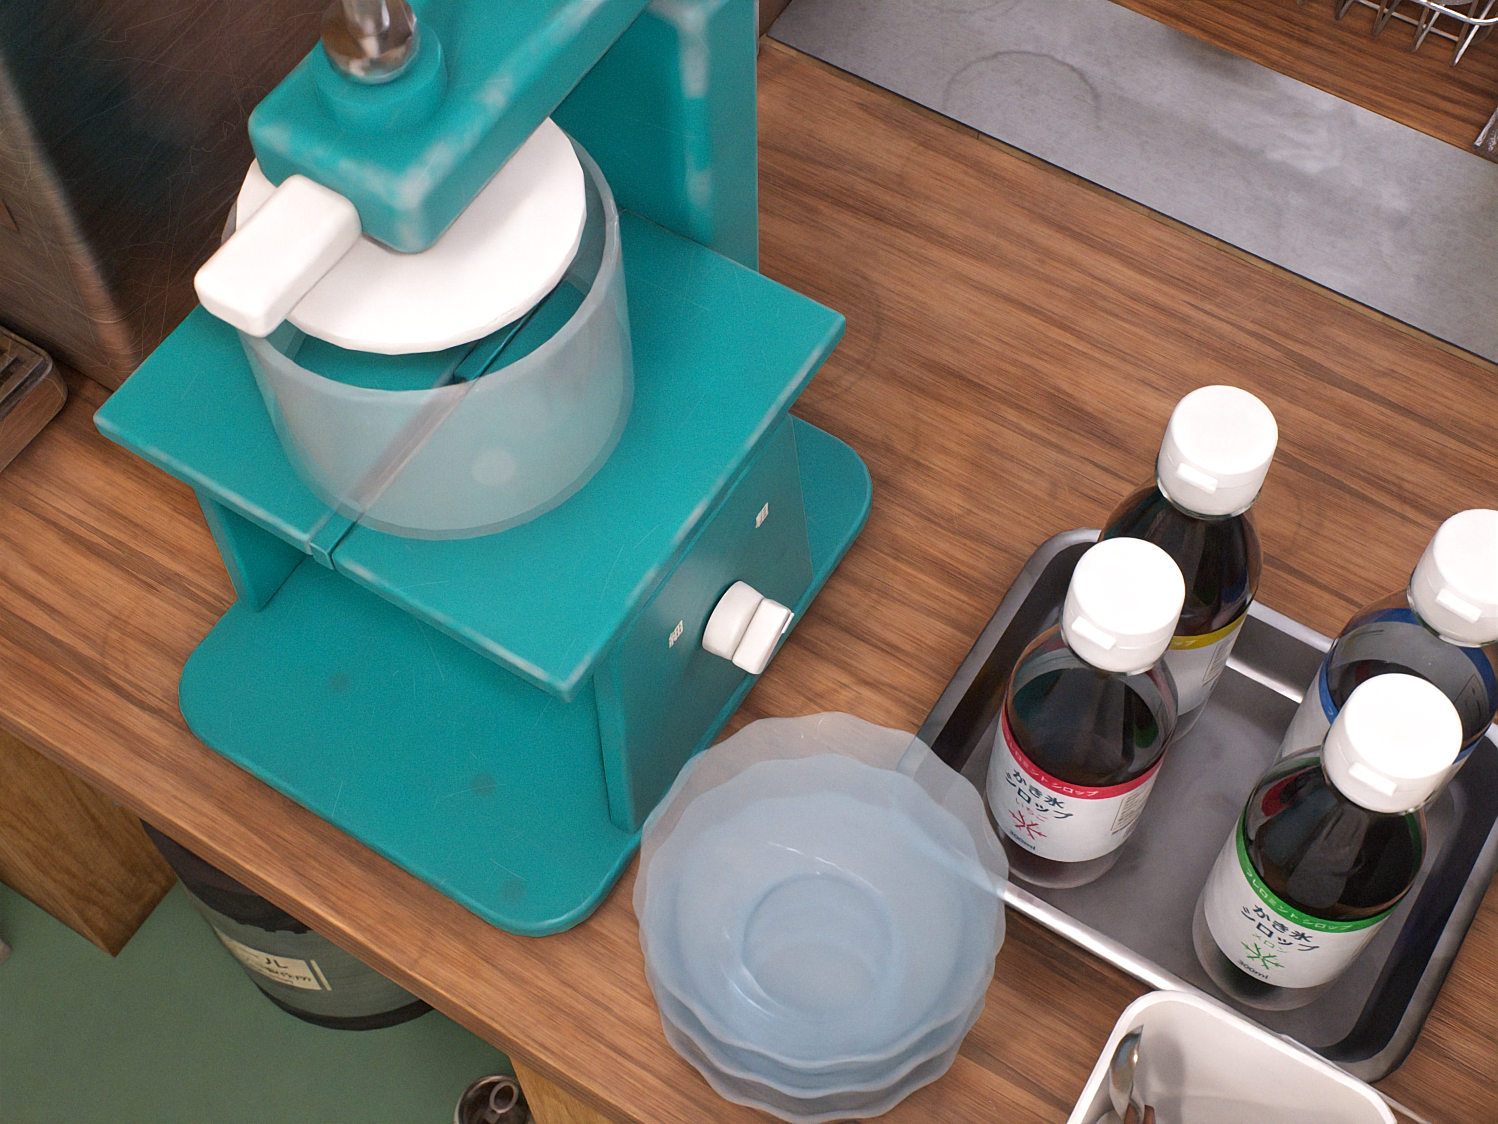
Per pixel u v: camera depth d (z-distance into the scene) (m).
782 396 0.666
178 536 0.848
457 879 0.751
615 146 0.682
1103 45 0.982
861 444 0.868
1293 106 0.960
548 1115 0.948
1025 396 0.879
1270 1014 0.734
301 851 0.775
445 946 0.755
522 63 0.553
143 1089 1.633
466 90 0.546
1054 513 0.849
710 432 0.659
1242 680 0.803
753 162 0.700
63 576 0.839
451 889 0.749
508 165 0.595
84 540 0.848
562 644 0.620
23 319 0.849
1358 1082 0.610
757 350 0.676
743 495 0.675
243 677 0.795
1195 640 0.702
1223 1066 0.644
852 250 0.922
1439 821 0.771
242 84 0.800
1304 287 0.908
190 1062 1.644
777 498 0.712
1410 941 0.744
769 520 0.716
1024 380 0.884
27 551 0.845
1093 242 0.922
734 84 0.654
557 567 0.634
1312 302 0.903
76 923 1.645
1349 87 0.966
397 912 0.762
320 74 0.534
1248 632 0.795
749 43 0.649
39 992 1.676
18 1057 1.648
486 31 0.557
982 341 0.895
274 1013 1.664
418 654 0.799
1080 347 0.892
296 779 0.772
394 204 0.533
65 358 0.858
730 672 0.767
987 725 0.794
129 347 0.820
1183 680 0.730
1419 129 0.953
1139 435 0.868
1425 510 0.847
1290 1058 0.615
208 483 0.652
